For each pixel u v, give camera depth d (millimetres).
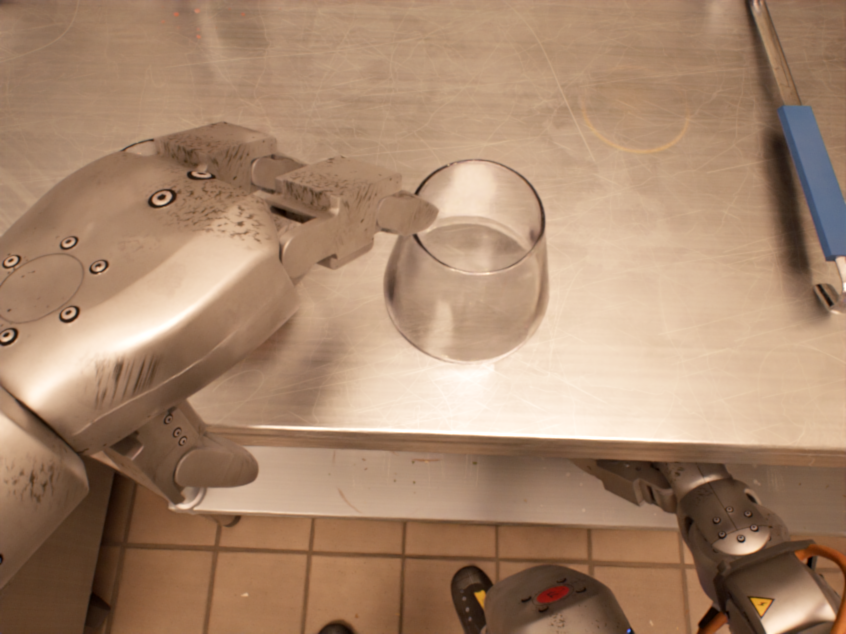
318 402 361
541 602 534
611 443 358
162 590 1167
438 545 1202
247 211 198
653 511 982
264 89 437
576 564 1194
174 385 190
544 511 980
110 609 1122
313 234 212
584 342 376
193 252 188
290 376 366
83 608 1023
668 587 1181
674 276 392
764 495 992
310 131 426
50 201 210
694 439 357
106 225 198
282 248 203
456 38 455
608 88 442
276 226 205
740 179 417
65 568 967
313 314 380
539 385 366
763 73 448
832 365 373
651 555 1200
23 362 173
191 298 183
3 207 403
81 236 197
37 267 191
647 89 442
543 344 375
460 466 1002
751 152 425
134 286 182
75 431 180
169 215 197
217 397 361
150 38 452
